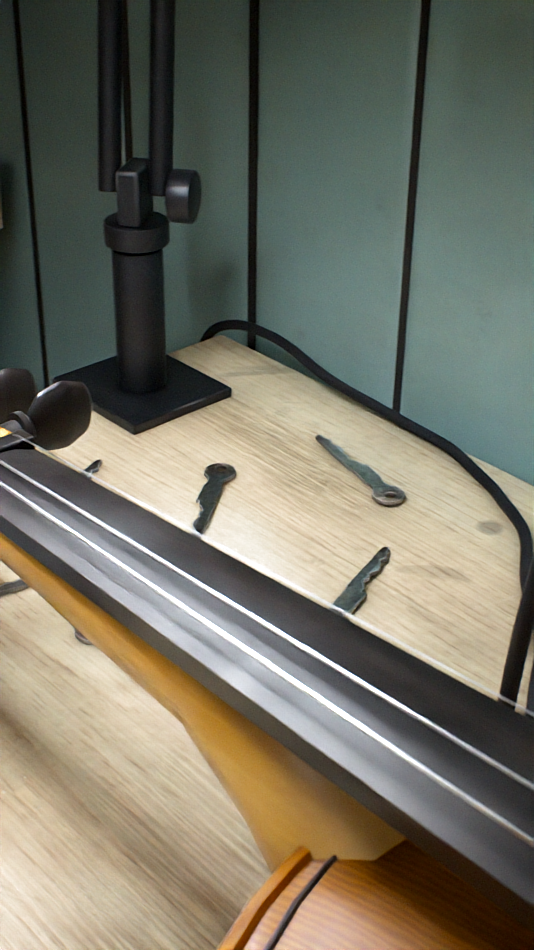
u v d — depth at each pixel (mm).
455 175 499
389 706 228
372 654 243
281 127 564
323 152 550
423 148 507
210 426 548
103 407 551
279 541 472
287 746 231
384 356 565
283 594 264
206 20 578
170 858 339
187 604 259
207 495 494
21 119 725
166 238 532
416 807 209
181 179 513
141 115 639
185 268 655
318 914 225
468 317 520
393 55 501
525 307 496
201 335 665
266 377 590
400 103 507
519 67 459
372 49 509
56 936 317
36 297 781
